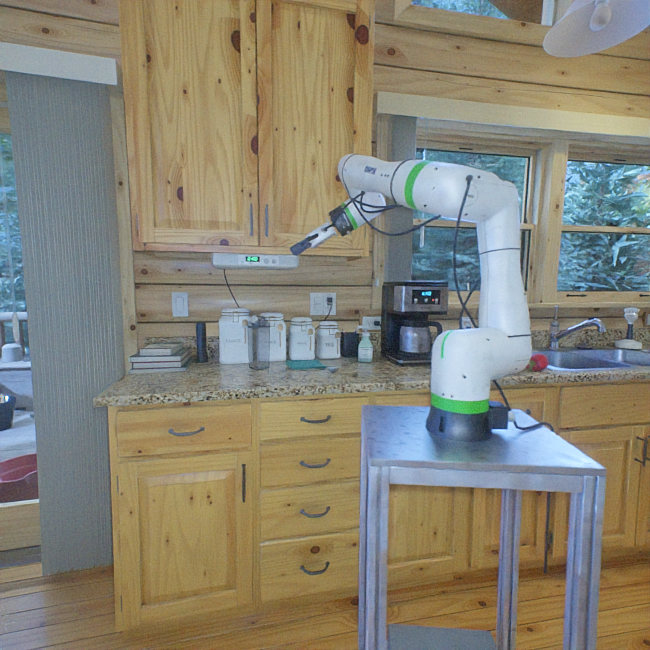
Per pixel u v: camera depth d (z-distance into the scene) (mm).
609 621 1459
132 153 1389
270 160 1471
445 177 875
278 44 1442
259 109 1444
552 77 2046
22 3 1543
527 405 1513
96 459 1639
